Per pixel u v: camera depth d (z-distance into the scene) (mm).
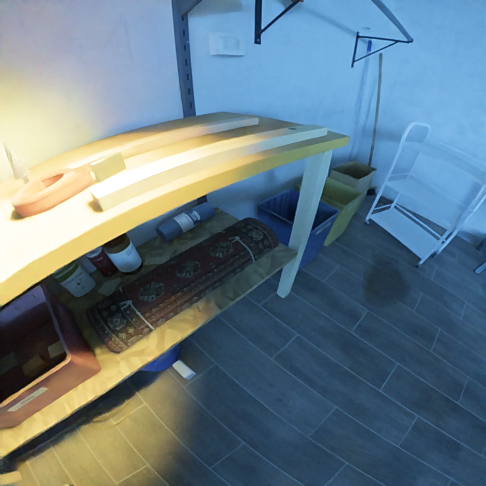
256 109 743
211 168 267
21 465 390
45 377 302
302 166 1256
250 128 432
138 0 236
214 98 600
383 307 1019
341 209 1060
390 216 1382
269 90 709
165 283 549
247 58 544
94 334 522
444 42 639
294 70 698
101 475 453
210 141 357
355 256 1270
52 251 165
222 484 487
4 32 140
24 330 466
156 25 313
